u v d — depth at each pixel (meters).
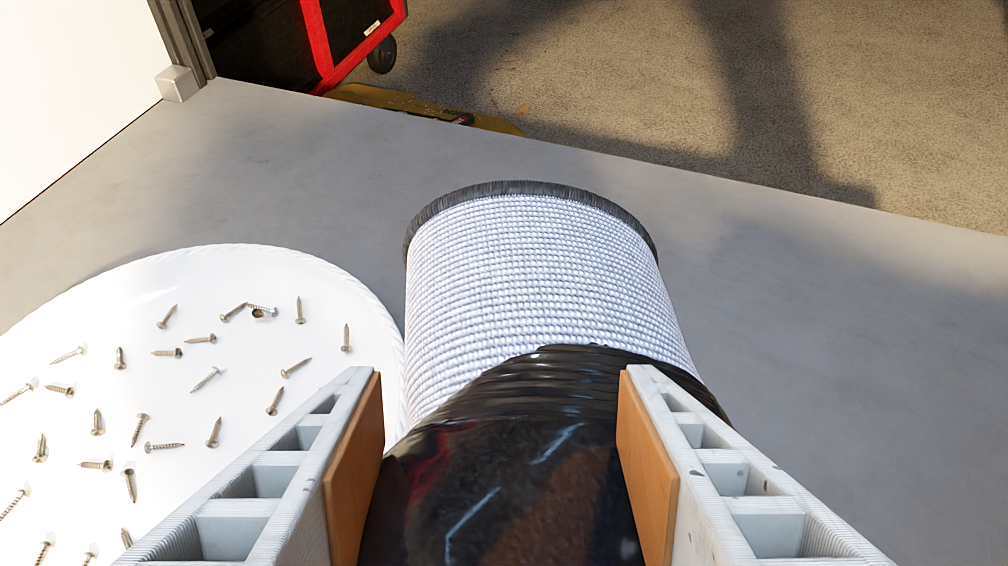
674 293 0.521
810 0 2.403
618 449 0.113
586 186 0.611
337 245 0.569
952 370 0.464
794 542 0.071
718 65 2.120
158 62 0.720
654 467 0.087
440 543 0.092
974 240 0.549
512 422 0.115
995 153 1.780
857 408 0.447
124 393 0.465
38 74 0.601
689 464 0.079
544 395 0.122
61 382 0.473
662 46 2.210
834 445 0.429
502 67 2.152
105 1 0.644
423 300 0.148
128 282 0.509
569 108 1.982
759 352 0.481
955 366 0.467
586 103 1.997
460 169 0.634
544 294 0.140
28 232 0.594
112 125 0.687
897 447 0.427
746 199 0.592
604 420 0.120
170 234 0.586
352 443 0.090
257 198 0.615
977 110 1.916
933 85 2.009
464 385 0.127
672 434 0.087
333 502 0.079
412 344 0.143
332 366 0.474
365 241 0.572
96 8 0.637
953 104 1.939
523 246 0.151
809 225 0.567
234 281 0.524
